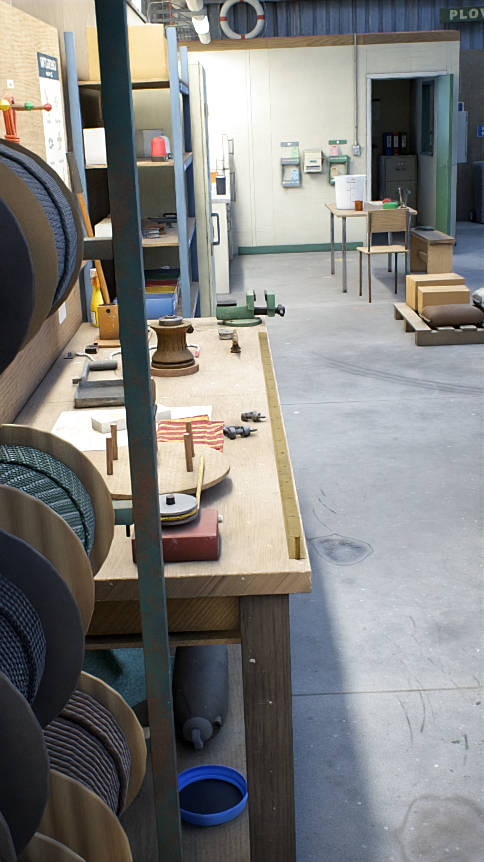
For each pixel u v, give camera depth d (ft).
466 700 9.848
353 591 12.173
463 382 21.155
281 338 25.988
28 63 10.480
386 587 12.240
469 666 10.442
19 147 4.517
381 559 13.006
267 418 8.867
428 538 13.580
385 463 16.518
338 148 40.558
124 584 5.911
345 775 8.812
